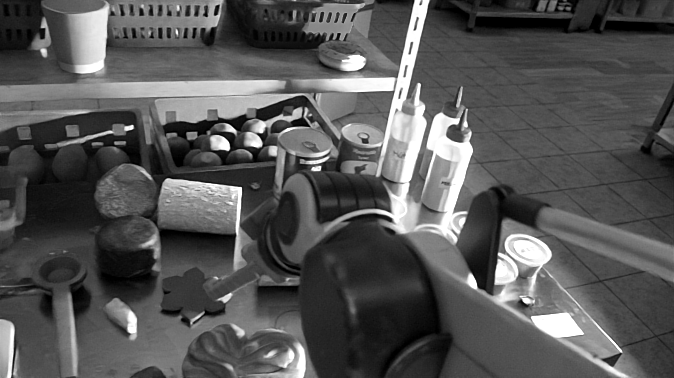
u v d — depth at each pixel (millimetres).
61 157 1355
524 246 995
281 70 1120
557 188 2863
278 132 1544
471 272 391
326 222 404
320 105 2920
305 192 416
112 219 860
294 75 1110
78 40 935
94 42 955
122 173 927
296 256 423
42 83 927
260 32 1170
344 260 341
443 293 339
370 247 356
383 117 3235
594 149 3300
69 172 1335
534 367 271
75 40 934
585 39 5176
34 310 771
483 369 309
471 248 389
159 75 1016
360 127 1120
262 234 502
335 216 412
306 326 392
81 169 1355
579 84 4167
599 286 2269
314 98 1719
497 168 2941
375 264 342
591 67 4536
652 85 4411
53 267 809
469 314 316
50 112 1390
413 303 334
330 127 1486
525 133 3339
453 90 3719
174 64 1064
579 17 5290
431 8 5250
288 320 824
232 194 921
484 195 369
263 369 698
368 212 400
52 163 1438
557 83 4114
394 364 326
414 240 371
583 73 4384
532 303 931
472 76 3978
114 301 787
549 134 3377
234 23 1296
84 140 1466
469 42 4593
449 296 333
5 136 1389
